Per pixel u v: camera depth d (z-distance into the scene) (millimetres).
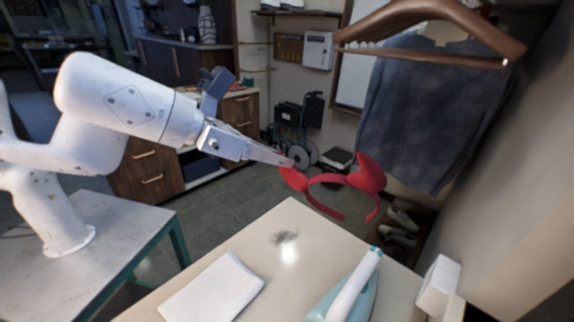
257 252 644
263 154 364
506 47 445
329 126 2414
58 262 639
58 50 4723
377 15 563
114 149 301
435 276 454
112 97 241
